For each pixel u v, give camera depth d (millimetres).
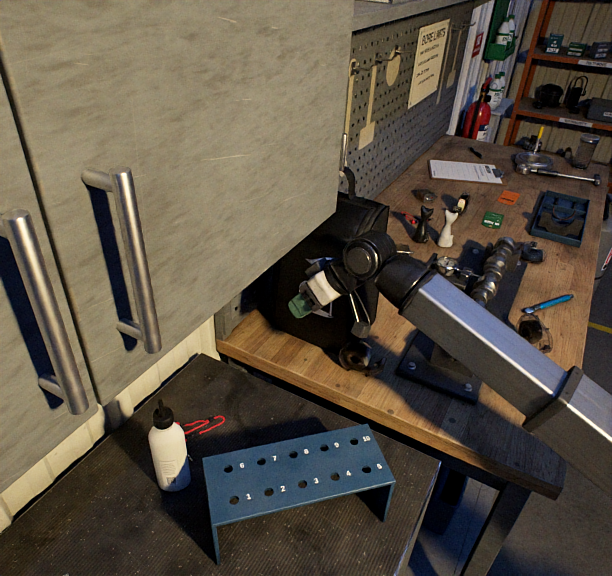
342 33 579
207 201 453
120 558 731
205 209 454
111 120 333
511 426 964
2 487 349
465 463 985
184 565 727
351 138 1526
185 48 371
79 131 314
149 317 373
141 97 349
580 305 1301
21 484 792
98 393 409
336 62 589
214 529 672
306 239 994
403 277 766
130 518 782
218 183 459
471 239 1569
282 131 530
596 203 1830
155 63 350
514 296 1296
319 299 858
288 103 523
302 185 612
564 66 3780
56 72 288
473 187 1903
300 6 486
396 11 851
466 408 997
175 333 474
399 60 1527
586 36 3617
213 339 1136
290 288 1080
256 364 1109
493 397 1024
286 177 569
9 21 258
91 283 362
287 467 741
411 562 1438
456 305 751
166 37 351
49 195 310
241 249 532
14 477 356
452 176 1970
